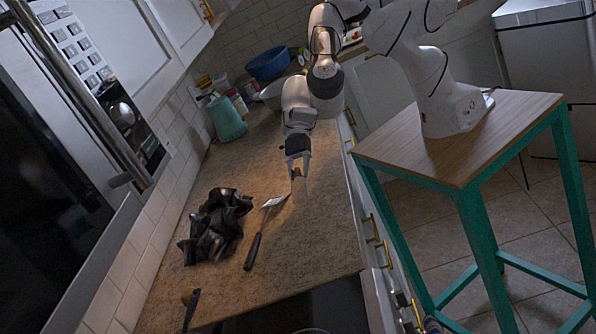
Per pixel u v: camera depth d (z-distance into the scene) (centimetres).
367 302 88.1
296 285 101.5
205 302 111.7
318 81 115.0
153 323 114.3
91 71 69.0
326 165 143.3
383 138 140.2
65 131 58.0
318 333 86.5
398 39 112.3
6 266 44.2
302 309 93.9
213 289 114.8
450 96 120.5
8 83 52.0
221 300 109.5
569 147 121.2
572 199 130.1
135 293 121.6
